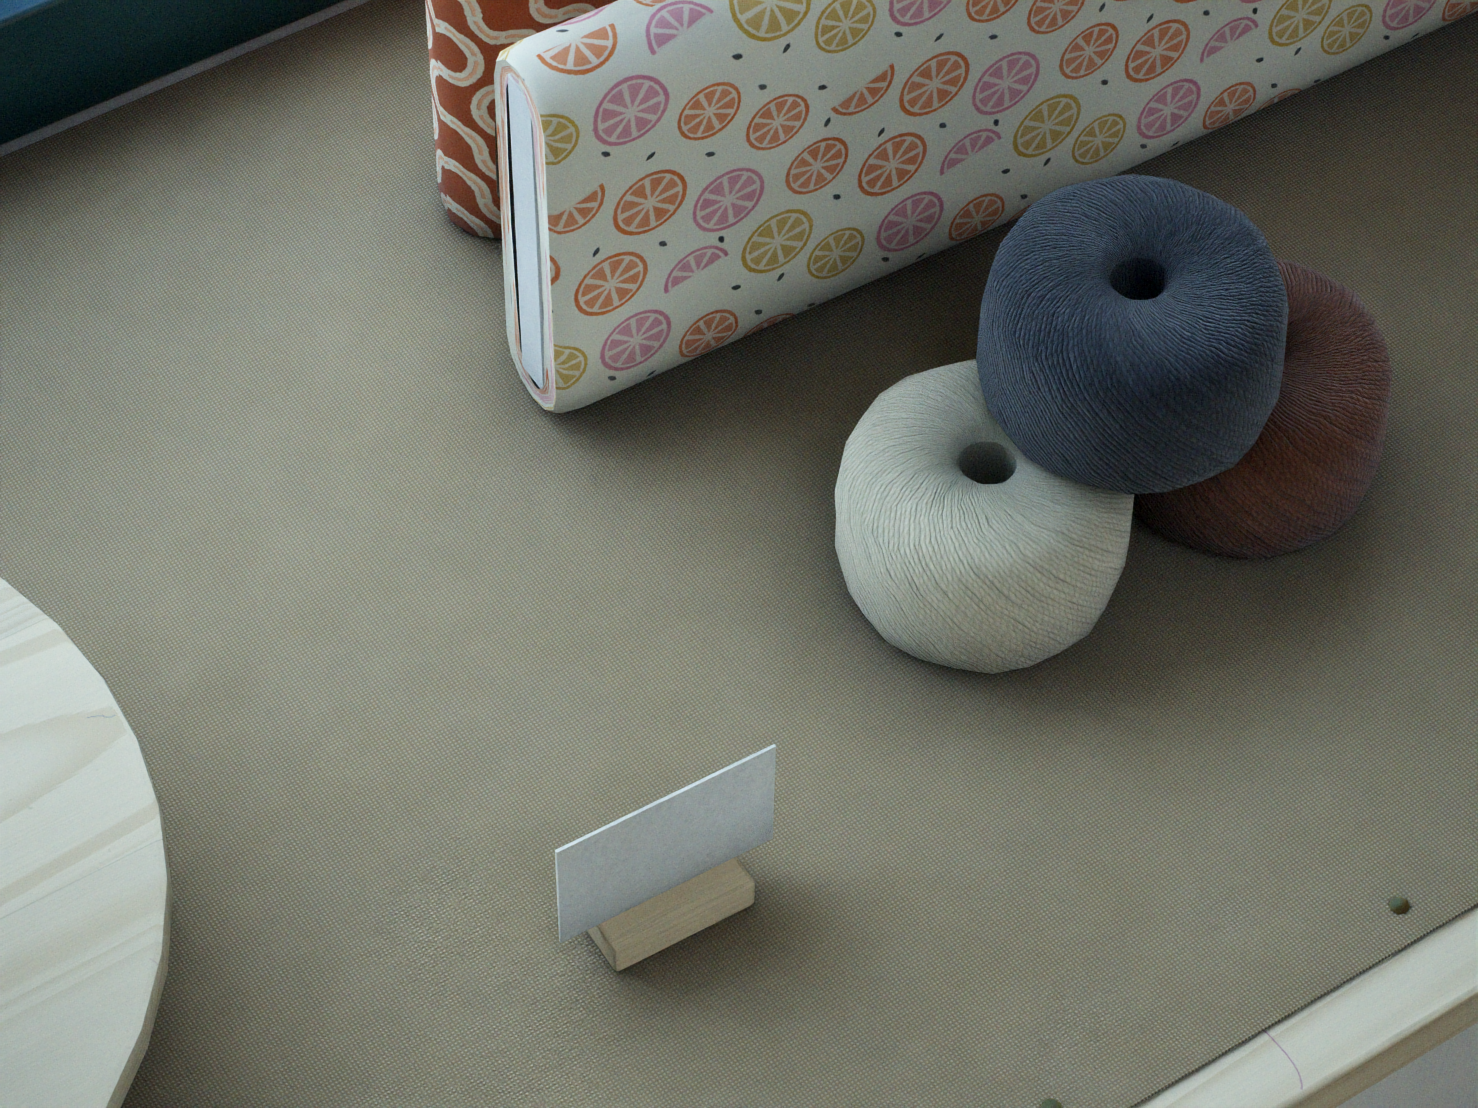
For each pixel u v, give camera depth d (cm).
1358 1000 141.3
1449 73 171.1
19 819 136.3
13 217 163.8
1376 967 142.2
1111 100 160.5
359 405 157.7
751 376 159.2
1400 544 154.4
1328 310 152.1
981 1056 139.2
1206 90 163.8
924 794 146.3
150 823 136.3
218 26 169.0
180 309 160.7
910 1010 140.4
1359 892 144.0
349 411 157.5
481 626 150.8
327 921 142.2
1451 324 161.8
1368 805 146.5
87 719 139.0
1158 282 144.8
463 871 143.7
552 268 148.8
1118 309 141.9
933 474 146.5
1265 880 144.2
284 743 147.1
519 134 145.6
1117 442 142.1
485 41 153.9
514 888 143.3
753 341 160.4
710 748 147.4
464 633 150.6
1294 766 147.5
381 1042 139.0
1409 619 152.1
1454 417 158.6
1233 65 163.6
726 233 152.7
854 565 147.8
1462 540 154.6
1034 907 143.3
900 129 154.0
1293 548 152.7
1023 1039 139.7
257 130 167.3
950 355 160.1
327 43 170.7
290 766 146.5
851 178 154.5
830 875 143.9
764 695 149.0
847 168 153.9
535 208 147.6
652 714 148.4
